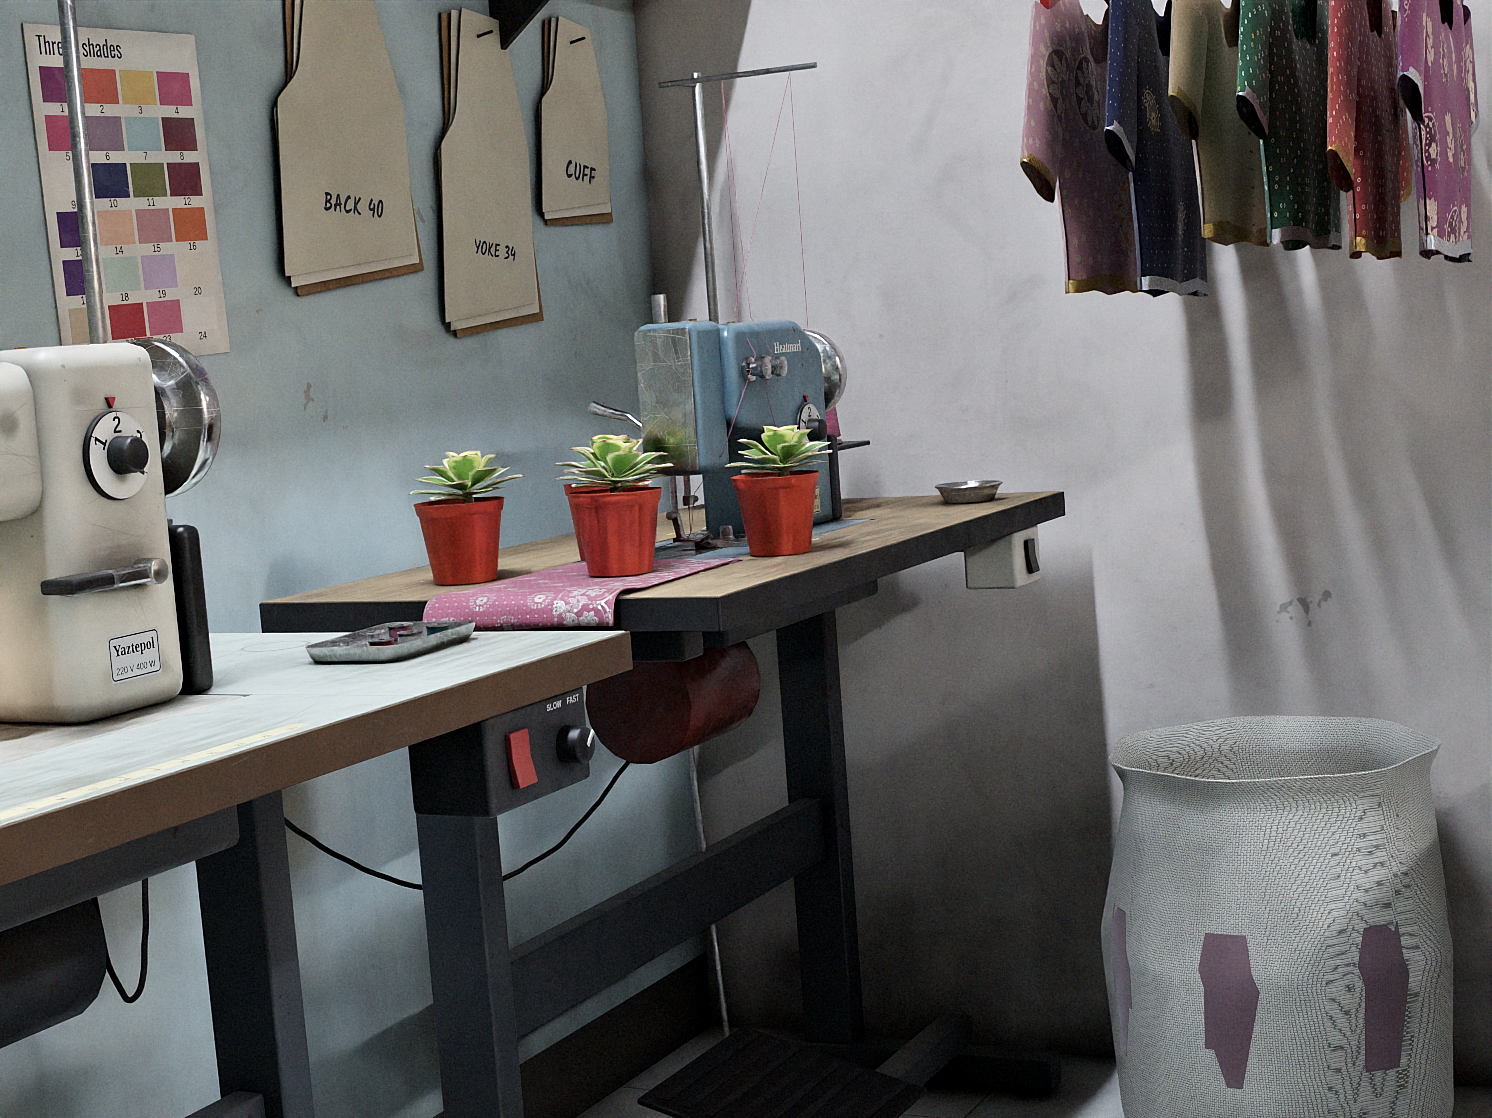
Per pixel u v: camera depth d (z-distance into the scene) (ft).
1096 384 9.272
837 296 9.737
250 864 6.046
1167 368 9.131
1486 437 8.606
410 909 8.338
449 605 6.690
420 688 5.000
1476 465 8.636
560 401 9.374
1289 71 7.579
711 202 9.948
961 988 9.896
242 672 5.475
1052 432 9.383
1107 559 9.348
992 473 9.525
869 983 10.095
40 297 6.683
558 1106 9.250
